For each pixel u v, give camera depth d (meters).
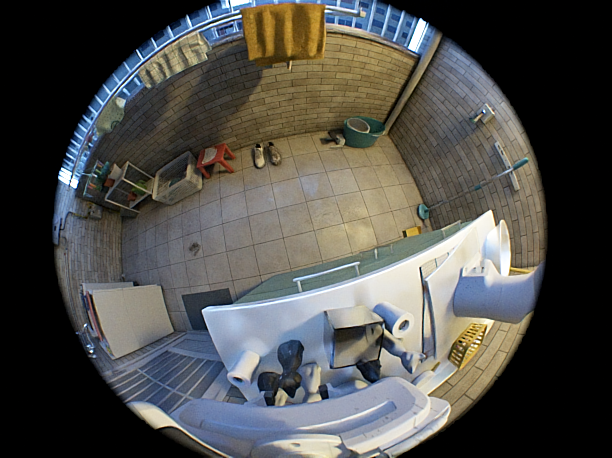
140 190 0.918
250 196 1.185
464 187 0.629
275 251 1.105
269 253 1.103
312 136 1.296
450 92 0.307
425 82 0.449
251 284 1.062
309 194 1.181
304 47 0.238
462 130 0.428
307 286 0.399
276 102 0.864
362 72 0.602
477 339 0.140
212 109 0.728
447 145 0.644
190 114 0.671
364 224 1.135
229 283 1.062
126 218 1.192
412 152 1.083
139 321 0.576
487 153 0.300
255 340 0.222
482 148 0.327
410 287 0.235
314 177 1.209
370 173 1.218
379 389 0.061
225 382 0.396
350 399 0.060
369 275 0.247
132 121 0.359
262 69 0.535
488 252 0.220
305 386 0.154
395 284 0.238
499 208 0.327
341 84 0.744
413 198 1.176
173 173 1.190
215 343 0.218
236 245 1.115
